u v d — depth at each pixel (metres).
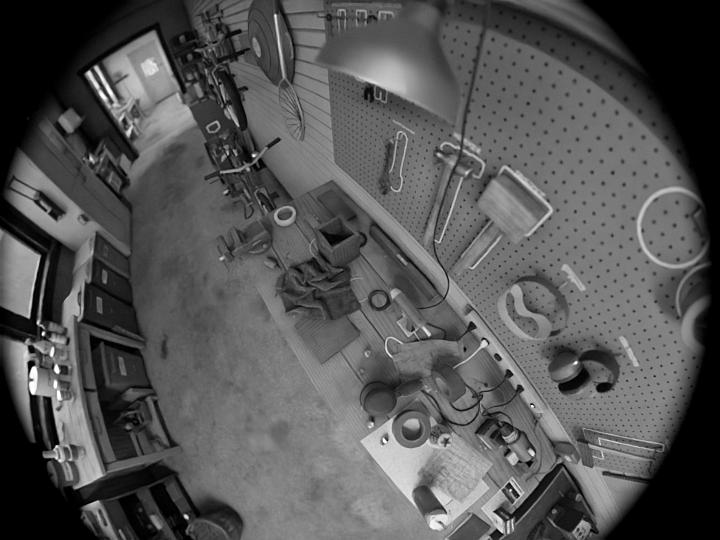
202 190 2.448
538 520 0.433
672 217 0.115
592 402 0.360
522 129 0.280
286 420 1.444
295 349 0.808
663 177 0.108
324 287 0.850
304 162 1.405
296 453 1.340
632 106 0.103
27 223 0.787
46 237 1.050
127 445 1.105
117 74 2.997
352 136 0.737
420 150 0.527
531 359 0.546
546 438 0.611
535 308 0.463
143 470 1.078
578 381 0.348
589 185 0.227
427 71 0.160
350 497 1.197
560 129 0.222
